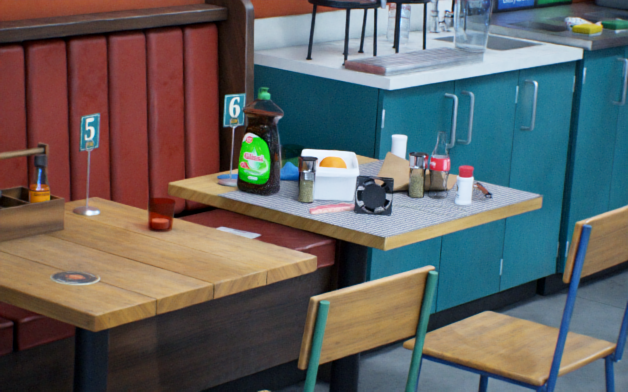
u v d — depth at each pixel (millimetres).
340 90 5686
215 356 5191
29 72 5091
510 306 6544
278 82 5835
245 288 3983
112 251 4092
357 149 5677
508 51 6257
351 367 4921
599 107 6606
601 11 7261
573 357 4508
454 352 4486
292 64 5789
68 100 5233
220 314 5172
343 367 4918
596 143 6640
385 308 3680
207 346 5154
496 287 6324
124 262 4011
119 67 5349
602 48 6500
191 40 5581
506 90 6130
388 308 3688
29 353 4607
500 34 6659
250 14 5629
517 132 6237
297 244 5410
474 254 6171
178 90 5555
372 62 5680
